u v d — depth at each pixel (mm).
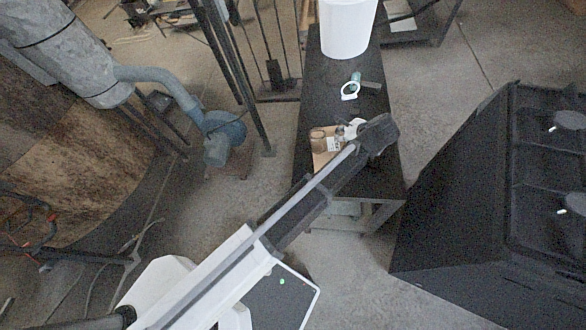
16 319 1465
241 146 1902
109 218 1758
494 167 574
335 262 1303
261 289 1075
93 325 443
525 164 525
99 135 1415
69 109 1241
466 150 778
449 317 1084
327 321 1163
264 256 400
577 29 1915
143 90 2639
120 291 1440
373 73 1031
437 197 892
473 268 543
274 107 2080
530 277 440
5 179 1077
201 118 1531
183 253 1498
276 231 428
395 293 1174
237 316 492
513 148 541
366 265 1266
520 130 572
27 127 1080
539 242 441
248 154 1780
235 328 480
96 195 1478
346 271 1269
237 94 2045
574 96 553
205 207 1653
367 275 1240
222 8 893
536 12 2123
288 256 1368
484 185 590
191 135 2085
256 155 1822
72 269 1583
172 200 1739
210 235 1531
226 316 495
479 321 1056
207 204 1664
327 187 465
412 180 1482
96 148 1402
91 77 1110
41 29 906
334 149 846
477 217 570
